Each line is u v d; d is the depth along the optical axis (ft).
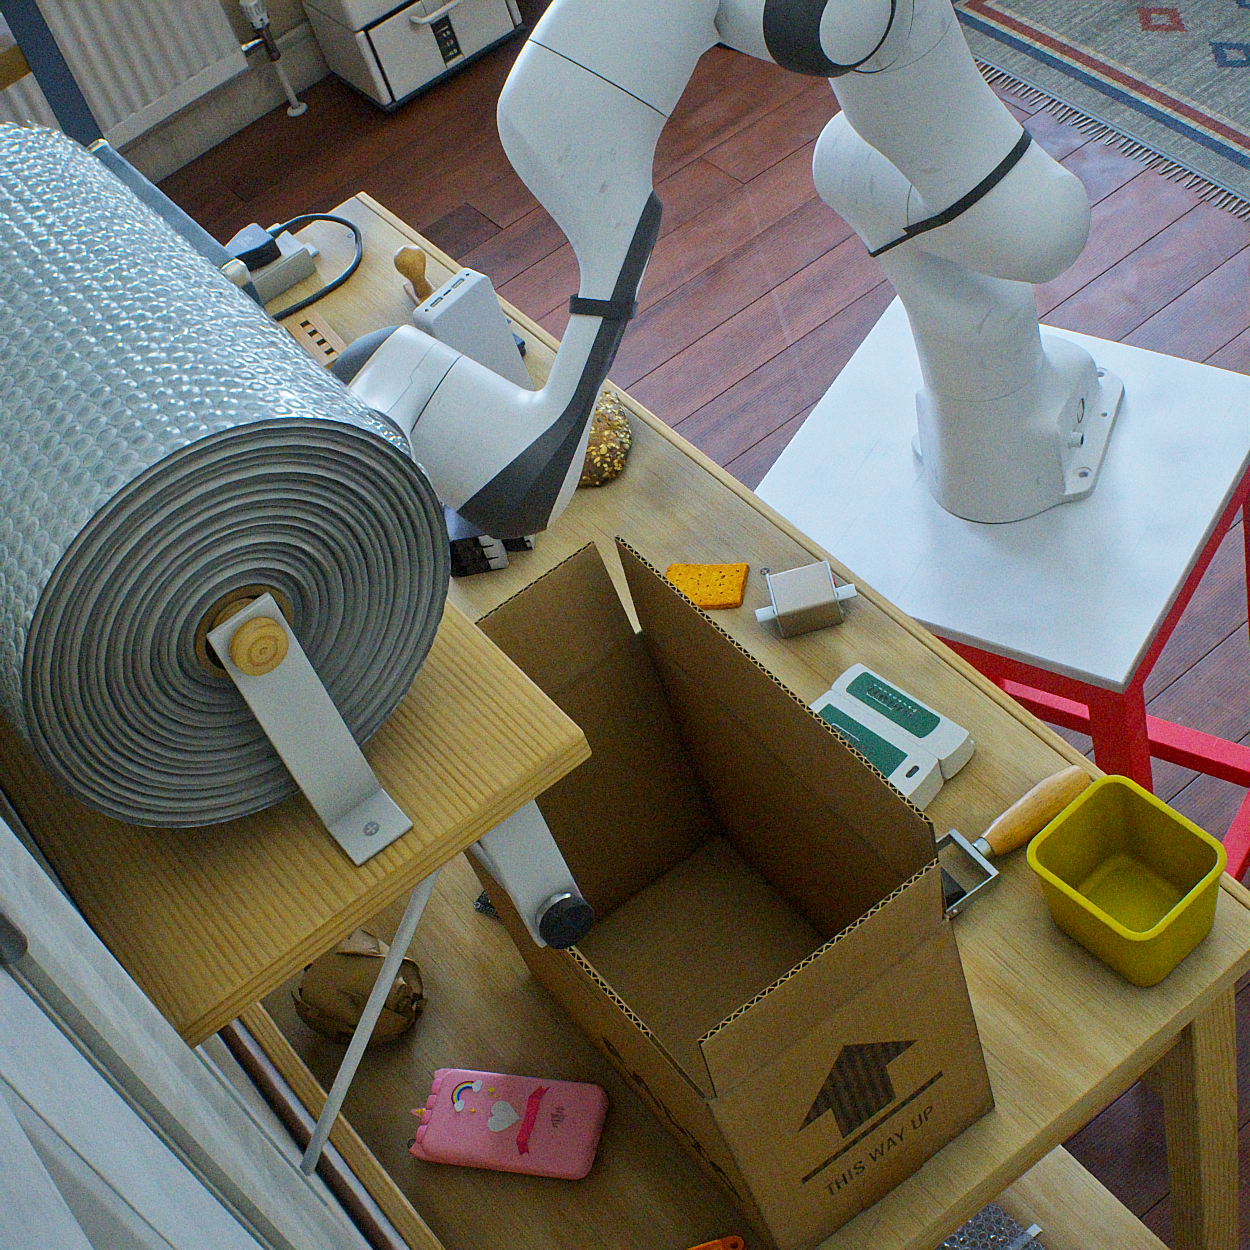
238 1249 1.926
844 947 3.703
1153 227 10.591
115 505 2.704
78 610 2.749
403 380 4.629
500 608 4.376
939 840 4.940
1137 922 4.724
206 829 3.245
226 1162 2.124
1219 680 8.713
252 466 2.799
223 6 12.860
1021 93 11.554
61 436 2.791
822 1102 4.074
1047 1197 6.776
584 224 4.592
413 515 3.006
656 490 6.015
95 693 2.842
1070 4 11.993
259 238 7.007
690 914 5.058
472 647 3.344
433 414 4.661
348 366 4.687
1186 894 4.714
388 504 2.974
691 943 5.004
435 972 5.155
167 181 13.226
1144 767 6.212
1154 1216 7.300
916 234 5.566
